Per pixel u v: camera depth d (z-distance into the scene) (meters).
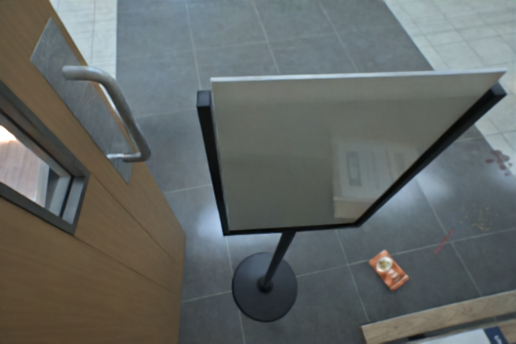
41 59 0.444
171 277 1.237
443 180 1.793
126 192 0.766
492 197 1.744
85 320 0.556
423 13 2.625
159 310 1.048
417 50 2.380
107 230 0.652
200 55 2.292
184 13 2.550
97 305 0.602
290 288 1.451
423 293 1.472
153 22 2.480
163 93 2.088
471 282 1.505
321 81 0.269
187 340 1.349
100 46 2.316
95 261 0.596
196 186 1.735
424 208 1.699
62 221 0.485
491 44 2.429
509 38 2.468
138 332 0.834
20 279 0.397
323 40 2.415
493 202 1.728
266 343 1.350
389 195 0.503
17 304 0.392
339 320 1.404
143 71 2.192
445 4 2.695
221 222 0.564
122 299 0.727
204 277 1.486
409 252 1.572
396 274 1.485
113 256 0.680
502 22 2.572
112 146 0.684
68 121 0.511
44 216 0.441
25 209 0.406
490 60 2.334
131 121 0.612
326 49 2.361
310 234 1.608
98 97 0.619
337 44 2.395
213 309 1.415
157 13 2.542
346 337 1.369
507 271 1.537
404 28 2.518
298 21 2.532
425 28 2.522
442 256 1.566
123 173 0.746
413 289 1.480
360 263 1.538
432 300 1.458
